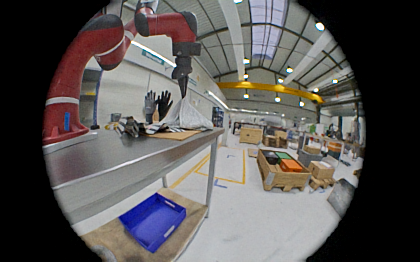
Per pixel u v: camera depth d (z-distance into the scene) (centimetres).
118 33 8.3
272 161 156.9
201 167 179.9
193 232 40.7
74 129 7.0
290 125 885.0
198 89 458.2
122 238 18.0
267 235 38.8
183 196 77.8
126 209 57.2
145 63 165.5
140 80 174.9
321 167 72.1
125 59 115.5
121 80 130.1
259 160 181.8
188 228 43.2
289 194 83.1
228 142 406.4
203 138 27.5
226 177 147.6
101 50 8.1
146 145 14.6
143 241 23.5
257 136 371.5
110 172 5.8
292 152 267.6
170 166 20.5
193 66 376.9
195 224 47.2
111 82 110.3
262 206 77.8
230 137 532.9
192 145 21.7
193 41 21.3
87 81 59.3
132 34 18.2
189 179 137.7
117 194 8.3
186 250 33.9
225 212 77.5
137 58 143.9
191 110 39.1
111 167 6.2
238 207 83.0
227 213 75.9
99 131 22.3
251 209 77.0
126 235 22.0
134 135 20.2
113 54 14.2
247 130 386.5
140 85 179.2
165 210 55.1
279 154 168.8
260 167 161.3
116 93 128.8
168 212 53.8
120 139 16.2
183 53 23.1
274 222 50.5
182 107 36.7
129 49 113.4
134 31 17.8
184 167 174.5
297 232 24.0
